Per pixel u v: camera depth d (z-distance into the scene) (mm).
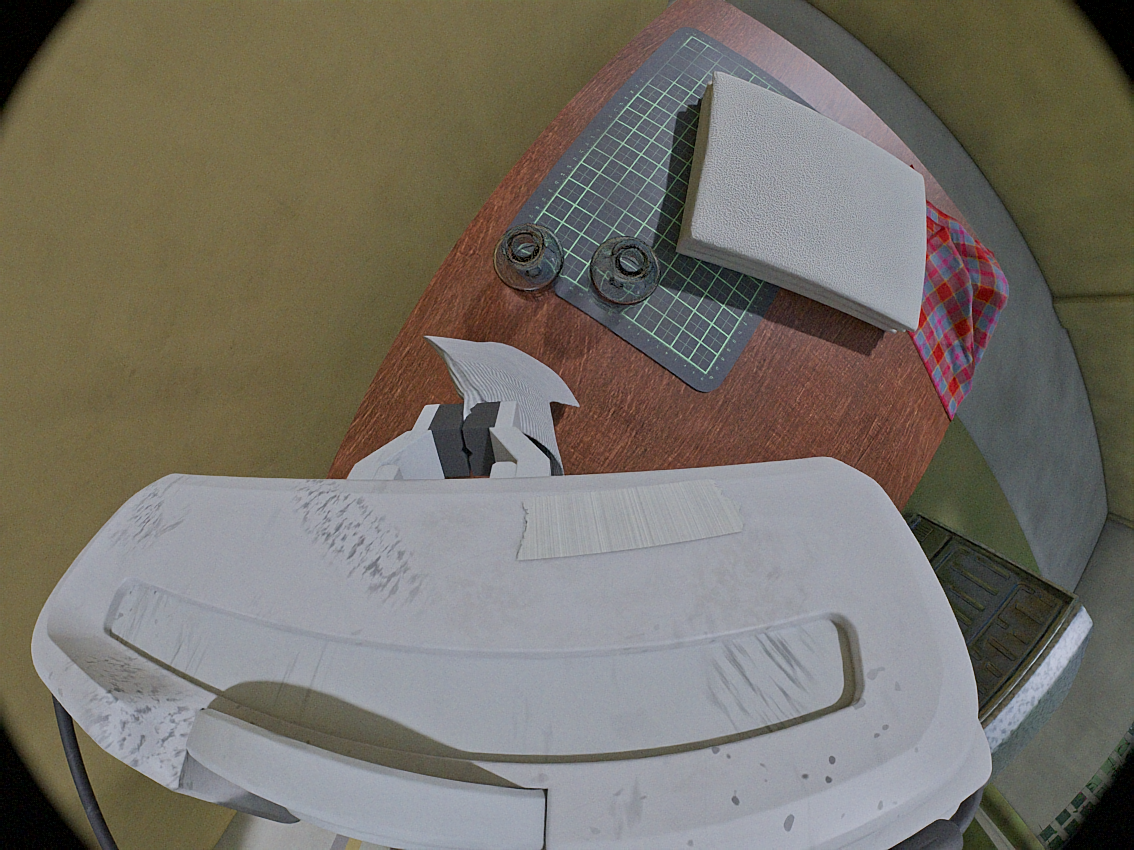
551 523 66
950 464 1256
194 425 260
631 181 400
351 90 212
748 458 452
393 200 378
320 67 170
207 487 72
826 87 372
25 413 77
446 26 233
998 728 402
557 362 433
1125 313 622
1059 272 989
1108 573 1194
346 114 228
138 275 139
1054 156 589
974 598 762
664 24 361
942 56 710
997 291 342
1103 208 487
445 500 72
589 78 570
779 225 350
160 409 209
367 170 304
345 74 194
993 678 518
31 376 77
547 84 472
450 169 438
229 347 267
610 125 388
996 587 714
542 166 398
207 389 260
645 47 369
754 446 450
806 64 366
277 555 58
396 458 98
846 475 72
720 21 357
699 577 56
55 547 110
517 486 75
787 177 341
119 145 78
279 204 232
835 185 341
